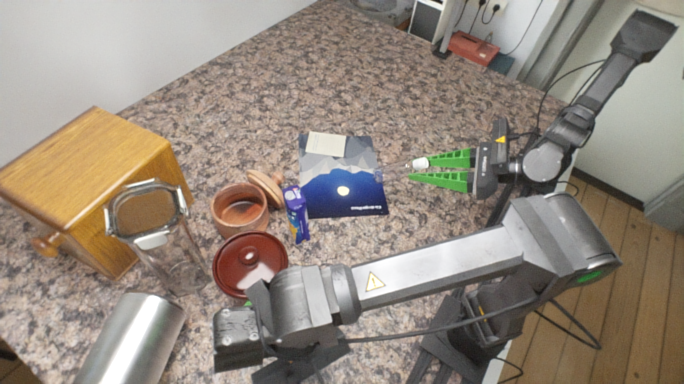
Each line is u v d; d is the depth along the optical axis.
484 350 0.607
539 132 1.099
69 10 0.773
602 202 2.198
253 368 0.644
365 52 1.306
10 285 0.686
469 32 2.083
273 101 1.091
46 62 0.787
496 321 0.536
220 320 0.328
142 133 0.682
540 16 1.858
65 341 0.637
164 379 0.618
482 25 2.062
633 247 2.012
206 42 1.136
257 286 0.333
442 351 0.669
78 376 0.517
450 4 1.908
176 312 0.609
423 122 1.101
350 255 0.801
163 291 0.711
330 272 0.318
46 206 0.568
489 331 0.557
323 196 0.892
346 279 0.307
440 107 1.155
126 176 0.621
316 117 1.066
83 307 0.676
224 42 1.199
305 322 0.289
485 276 0.321
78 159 0.630
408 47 1.357
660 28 0.634
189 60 1.115
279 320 0.298
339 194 0.901
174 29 1.016
